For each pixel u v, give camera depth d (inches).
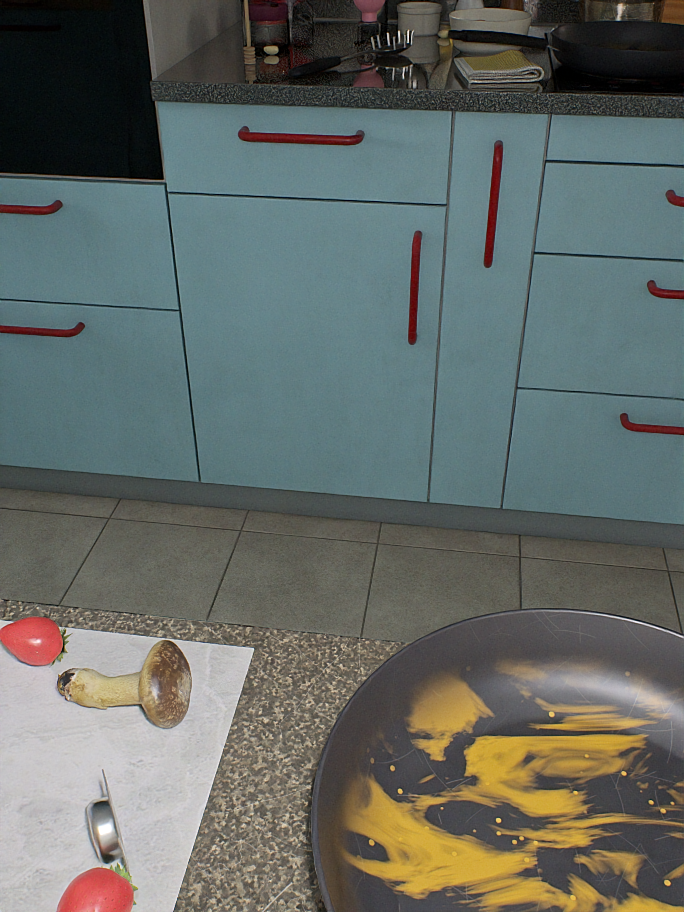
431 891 12.63
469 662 15.17
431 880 12.76
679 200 55.00
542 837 13.31
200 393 70.34
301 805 14.01
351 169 58.55
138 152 60.25
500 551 74.35
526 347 63.90
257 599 69.76
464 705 15.07
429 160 57.47
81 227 63.79
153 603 69.44
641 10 62.35
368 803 13.50
